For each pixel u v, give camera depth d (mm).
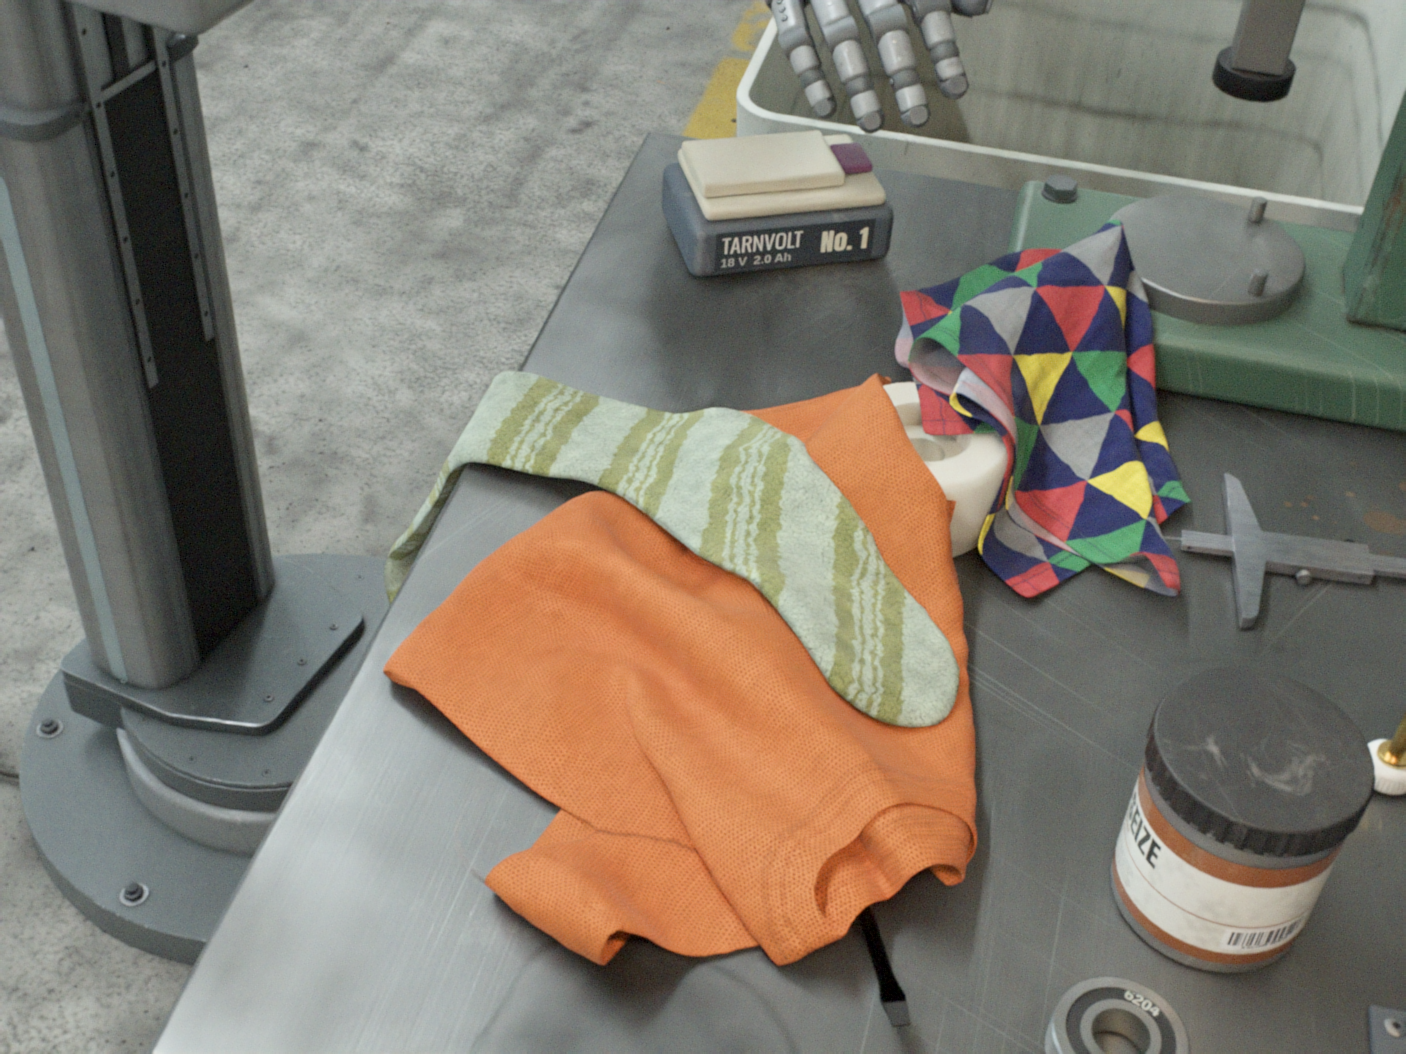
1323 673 749
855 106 825
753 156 950
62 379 1460
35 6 1258
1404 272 859
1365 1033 616
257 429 2260
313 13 3154
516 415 835
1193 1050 608
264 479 2187
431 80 2986
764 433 812
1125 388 851
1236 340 872
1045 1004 619
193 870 1681
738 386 882
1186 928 620
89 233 1380
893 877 634
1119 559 777
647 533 784
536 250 2606
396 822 666
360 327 2439
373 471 2209
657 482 799
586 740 691
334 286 2511
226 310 1584
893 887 635
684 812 656
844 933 615
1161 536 800
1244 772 592
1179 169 1705
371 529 2127
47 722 1795
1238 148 1678
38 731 1800
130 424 1507
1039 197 967
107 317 1433
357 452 2235
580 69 3042
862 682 694
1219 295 876
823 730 661
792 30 838
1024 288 837
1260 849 581
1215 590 785
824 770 654
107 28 1327
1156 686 739
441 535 788
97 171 1362
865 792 643
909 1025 610
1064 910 650
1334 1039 614
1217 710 613
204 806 1672
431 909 637
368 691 715
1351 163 1492
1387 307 873
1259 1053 608
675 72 3050
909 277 964
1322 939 646
